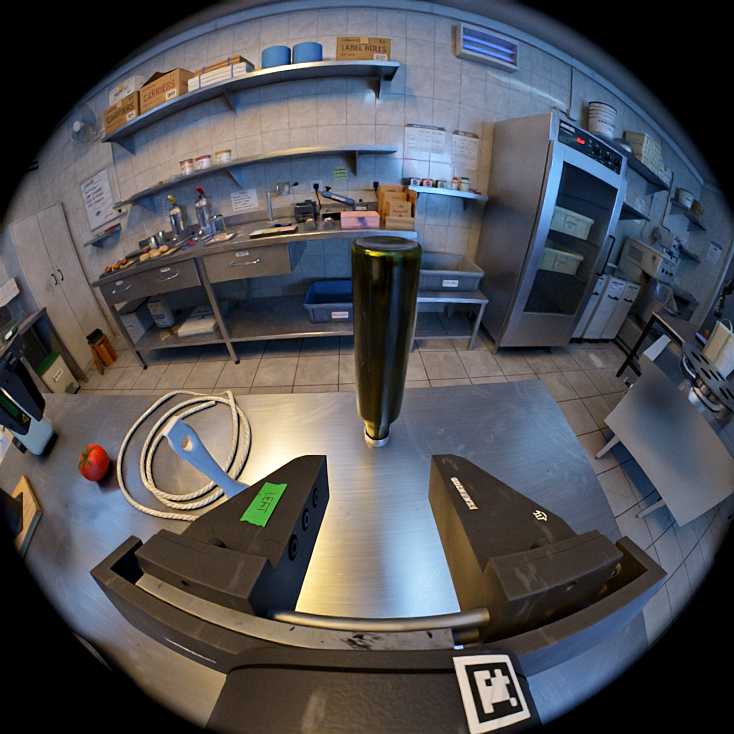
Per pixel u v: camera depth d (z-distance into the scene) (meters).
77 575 0.109
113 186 1.094
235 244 1.144
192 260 1.175
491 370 1.739
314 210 1.408
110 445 0.271
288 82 0.944
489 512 0.068
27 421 0.119
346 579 0.194
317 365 1.761
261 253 1.221
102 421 0.302
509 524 0.061
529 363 1.804
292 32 0.638
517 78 0.863
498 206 1.447
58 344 1.252
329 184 1.523
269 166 1.371
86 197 1.025
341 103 1.108
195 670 0.090
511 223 1.349
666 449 0.650
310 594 0.180
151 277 1.183
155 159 1.092
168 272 1.190
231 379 1.644
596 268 1.263
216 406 0.350
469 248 1.918
